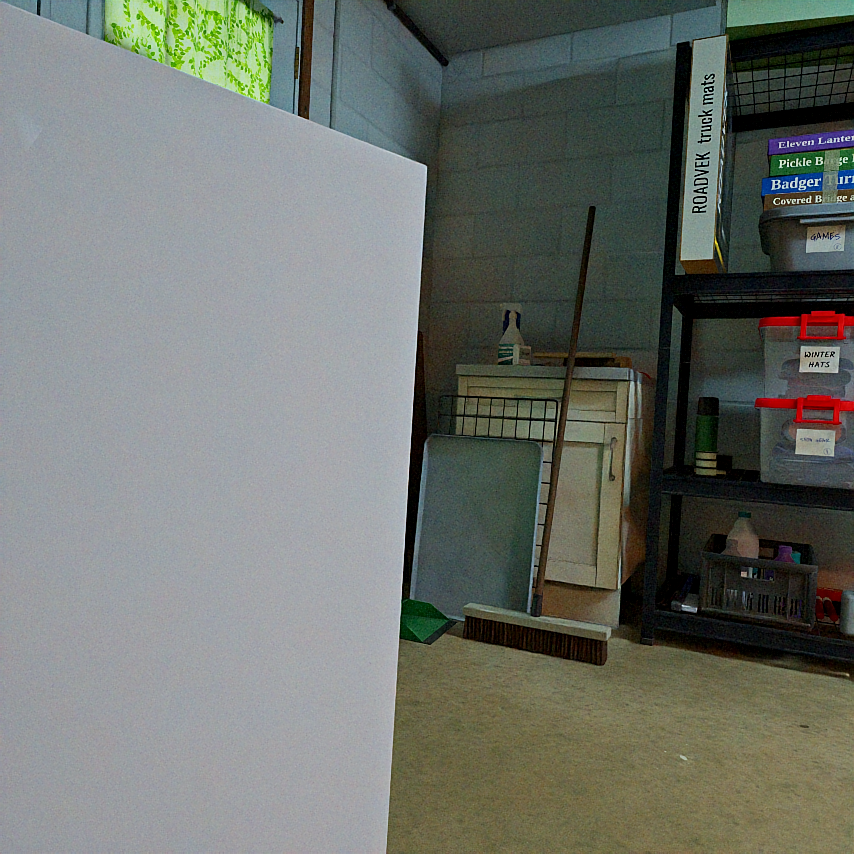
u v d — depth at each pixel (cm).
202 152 60.8
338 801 74.0
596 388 245.5
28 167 52.0
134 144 57.0
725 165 222.6
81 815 56.8
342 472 72.3
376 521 75.6
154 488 59.4
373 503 75.2
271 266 65.8
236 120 62.8
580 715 177.2
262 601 66.9
